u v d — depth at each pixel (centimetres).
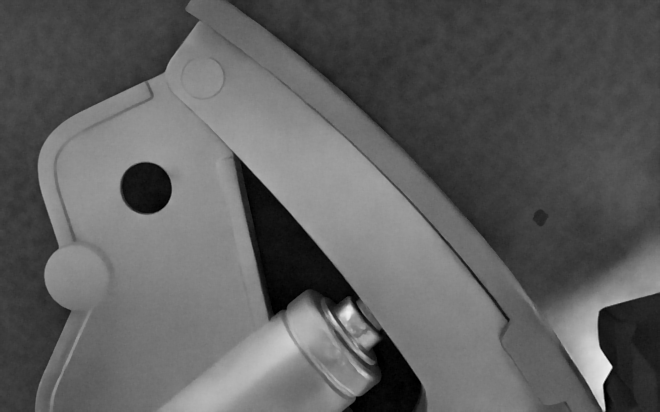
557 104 9.6
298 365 9.1
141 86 9.1
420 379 9.4
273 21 9.6
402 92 9.7
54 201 9.3
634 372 8.2
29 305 10.4
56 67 9.8
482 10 9.5
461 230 9.0
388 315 9.3
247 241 9.4
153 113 9.3
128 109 9.2
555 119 9.7
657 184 9.7
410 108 9.7
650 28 9.4
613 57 9.5
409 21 9.5
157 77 9.2
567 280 10.0
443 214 9.0
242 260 9.4
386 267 9.2
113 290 9.6
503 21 9.5
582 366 10.2
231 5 8.7
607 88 9.6
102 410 9.8
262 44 8.7
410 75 9.7
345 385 9.2
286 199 9.1
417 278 9.2
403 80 9.7
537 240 9.9
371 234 9.1
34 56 9.8
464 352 9.3
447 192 9.9
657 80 9.5
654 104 9.6
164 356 9.7
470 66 9.6
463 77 9.6
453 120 9.7
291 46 9.7
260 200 10.0
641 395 8.1
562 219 9.9
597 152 9.7
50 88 9.9
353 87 9.7
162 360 9.7
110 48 9.8
